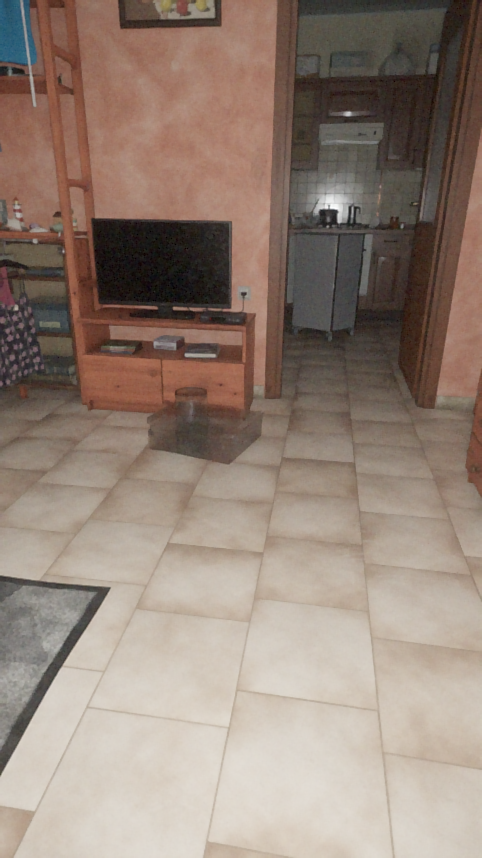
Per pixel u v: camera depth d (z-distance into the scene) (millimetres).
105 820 1028
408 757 1149
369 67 5361
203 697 1276
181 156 2868
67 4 2662
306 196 5845
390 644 1438
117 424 2859
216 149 2829
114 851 981
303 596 1608
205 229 2748
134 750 1154
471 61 2533
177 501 2116
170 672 1342
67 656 1384
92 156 2938
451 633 1480
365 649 1420
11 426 2815
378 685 1316
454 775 1116
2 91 2814
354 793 1078
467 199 2723
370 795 1075
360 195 5757
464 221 2761
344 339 4802
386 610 1558
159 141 2858
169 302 2911
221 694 1284
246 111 2745
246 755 1146
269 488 2224
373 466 2429
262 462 2453
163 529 1932
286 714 1238
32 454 2503
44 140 2948
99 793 1073
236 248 2994
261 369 3228
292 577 1690
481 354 3000
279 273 2994
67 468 2373
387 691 1300
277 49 2619
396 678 1336
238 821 1027
